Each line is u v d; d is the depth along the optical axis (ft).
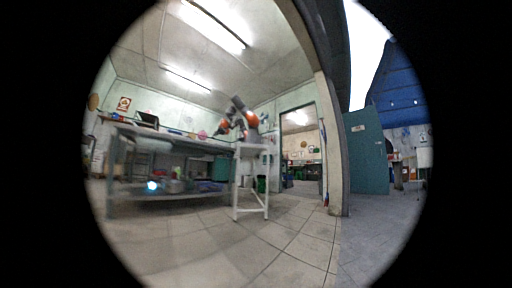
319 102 5.945
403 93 4.546
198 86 7.512
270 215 3.553
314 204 4.571
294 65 5.672
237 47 4.686
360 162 5.811
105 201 1.775
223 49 4.739
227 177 10.442
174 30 3.146
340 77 6.454
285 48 4.618
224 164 10.353
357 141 6.139
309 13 1.697
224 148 4.309
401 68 2.798
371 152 5.261
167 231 1.838
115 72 3.977
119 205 2.001
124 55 3.228
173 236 1.739
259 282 1.023
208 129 11.201
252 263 1.411
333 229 2.299
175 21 2.731
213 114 11.807
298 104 7.082
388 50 2.234
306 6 1.530
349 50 4.020
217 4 2.449
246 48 4.760
